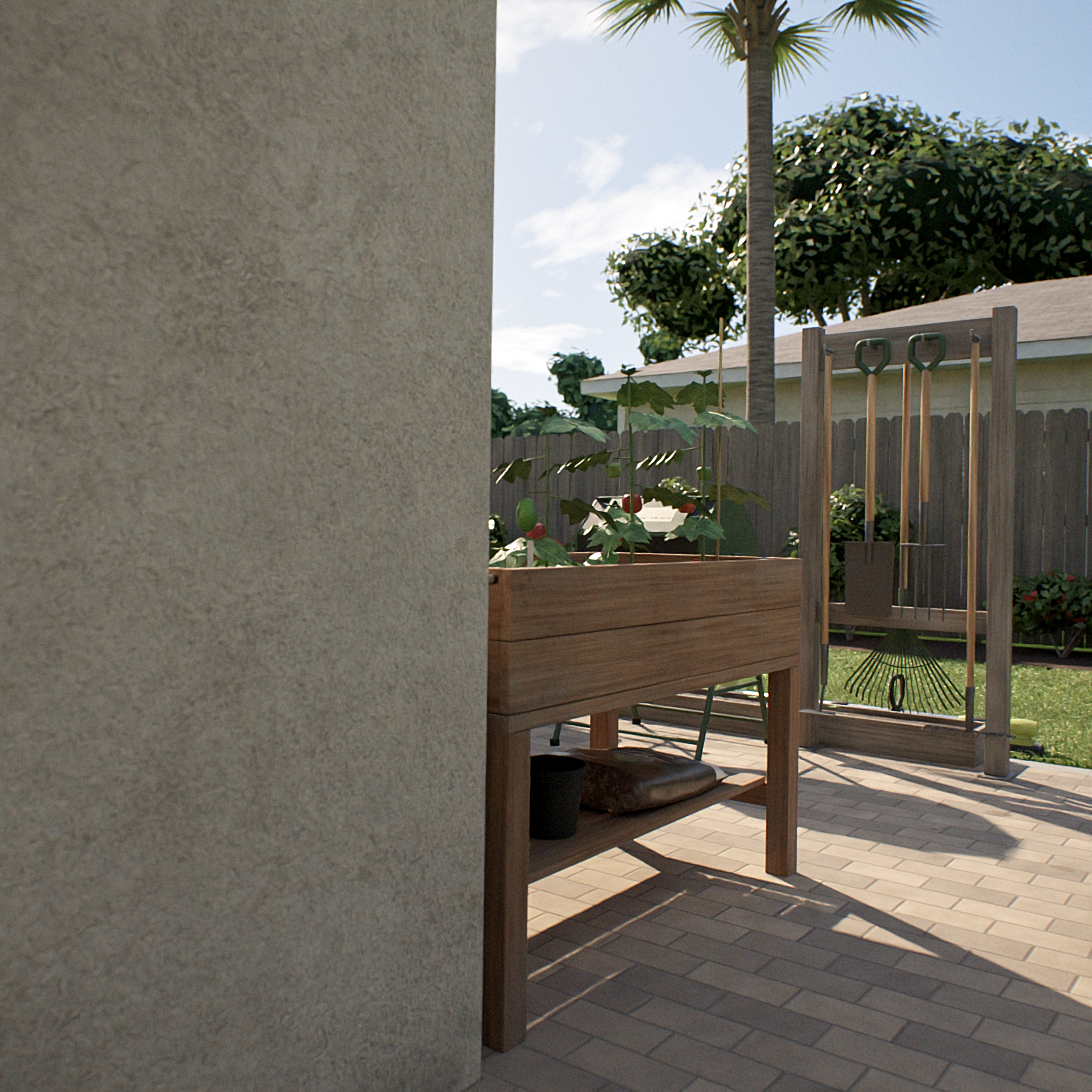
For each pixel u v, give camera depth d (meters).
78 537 1.080
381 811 1.432
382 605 1.427
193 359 1.185
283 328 1.286
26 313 1.033
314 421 1.327
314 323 1.325
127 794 1.128
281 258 1.282
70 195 1.067
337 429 1.358
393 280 1.434
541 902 2.368
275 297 1.275
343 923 1.379
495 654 1.701
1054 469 7.715
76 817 1.083
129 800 1.130
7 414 1.020
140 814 1.141
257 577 1.260
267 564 1.272
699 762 2.475
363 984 1.410
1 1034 1.025
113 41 1.102
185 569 1.181
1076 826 3.053
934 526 8.242
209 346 1.202
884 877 2.576
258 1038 1.272
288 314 1.291
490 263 1.598
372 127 1.399
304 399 1.314
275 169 1.272
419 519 1.482
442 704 1.527
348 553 1.376
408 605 1.467
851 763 3.836
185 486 1.179
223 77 1.211
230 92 1.219
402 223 1.446
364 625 1.401
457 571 1.548
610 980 1.966
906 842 2.869
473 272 1.567
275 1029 1.293
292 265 1.295
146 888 1.148
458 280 1.540
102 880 1.107
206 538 1.202
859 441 8.612
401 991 1.468
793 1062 1.673
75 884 1.083
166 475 1.160
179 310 1.170
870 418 3.890
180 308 1.171
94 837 1.099
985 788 3.491
